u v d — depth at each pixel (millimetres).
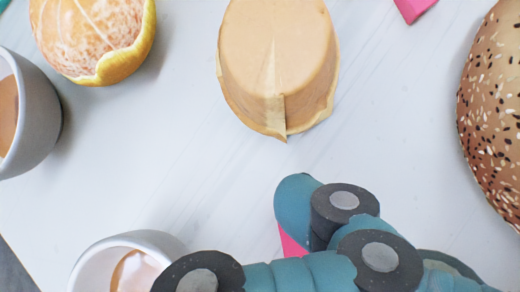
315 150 188
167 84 204
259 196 192
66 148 212
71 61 152
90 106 211
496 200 143
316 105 155
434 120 179
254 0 132
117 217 204
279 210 100
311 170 188
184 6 204
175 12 205
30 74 168
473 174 157
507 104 123
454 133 177
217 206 195
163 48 205
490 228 171
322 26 128
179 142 201
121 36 155
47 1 139
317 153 188
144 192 202
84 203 208
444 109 178
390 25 185
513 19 129
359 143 185
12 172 165
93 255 147
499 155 130
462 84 155
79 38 145
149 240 146
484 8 177
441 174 177
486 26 147
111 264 167
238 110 168
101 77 165
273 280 50
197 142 199
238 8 133
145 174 203
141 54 174
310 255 56
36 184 215
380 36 186
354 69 187
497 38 132
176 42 204
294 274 50
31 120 163
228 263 54
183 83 202
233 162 195
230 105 169
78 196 209
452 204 175
